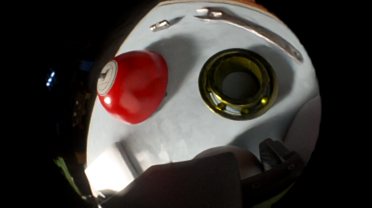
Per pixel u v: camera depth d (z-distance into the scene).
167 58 0.190
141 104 0.164
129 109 0.163
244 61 0.107
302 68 0.090
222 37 0.151
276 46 0.109
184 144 0.162
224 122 0.143
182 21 0.188
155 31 0.204
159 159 0.178
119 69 0.147
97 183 0.266
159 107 0.186
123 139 0.219
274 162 0.050
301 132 0.063
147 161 0.188
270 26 0.110
